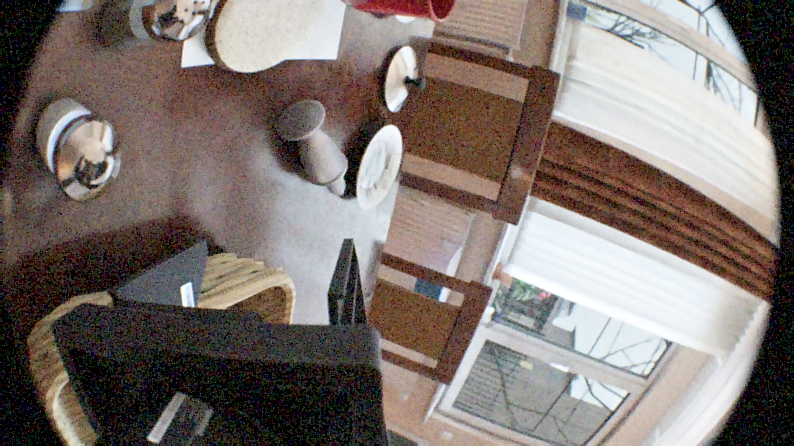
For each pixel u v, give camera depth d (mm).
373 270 651
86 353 74
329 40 314
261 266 275
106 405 77
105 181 102
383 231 627
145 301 108
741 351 1062
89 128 90
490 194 1798
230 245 302
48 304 139
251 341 74
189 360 66
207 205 262
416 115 869
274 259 372
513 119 789
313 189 393
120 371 81
